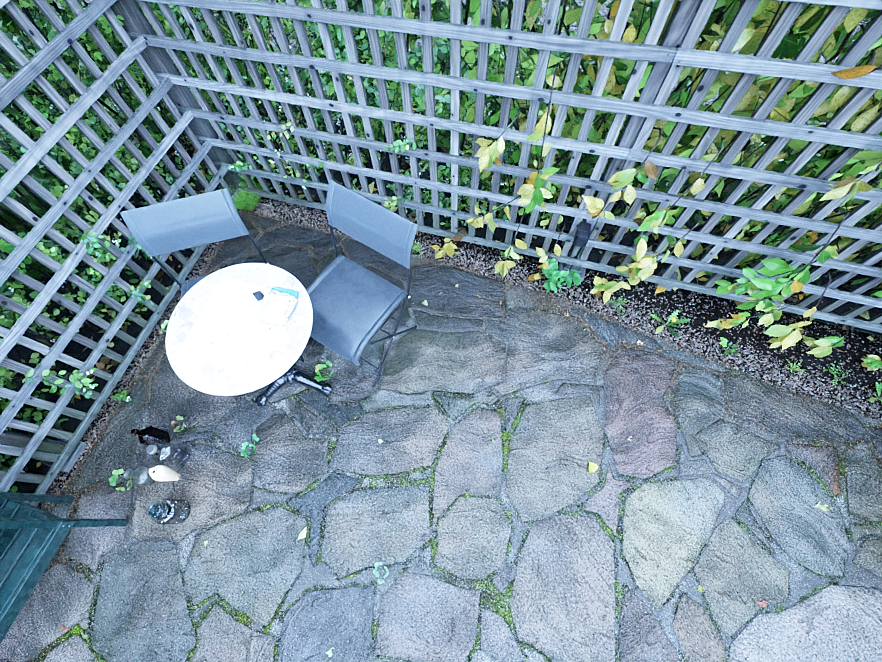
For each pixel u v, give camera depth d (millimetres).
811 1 1158
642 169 1852
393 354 2463
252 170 2703
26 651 1926
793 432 2182
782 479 2093
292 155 2444
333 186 1824
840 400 2248
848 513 2018
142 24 2043
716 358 2372
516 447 2213
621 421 2244
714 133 1577
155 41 2021
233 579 2012
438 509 2102
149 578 2029
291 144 2668
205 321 1759
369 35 1672
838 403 2237
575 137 1899
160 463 2259
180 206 1824
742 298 2282
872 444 2144
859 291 2010
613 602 1907
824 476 2089
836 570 1922
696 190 1740
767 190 1708
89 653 1914
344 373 2427
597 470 2146
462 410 2307
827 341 2232
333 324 1994
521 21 1454
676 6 1340
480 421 2278
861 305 2095
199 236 1931
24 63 1634
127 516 2155
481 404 2318
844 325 2402
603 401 2296
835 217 1823
